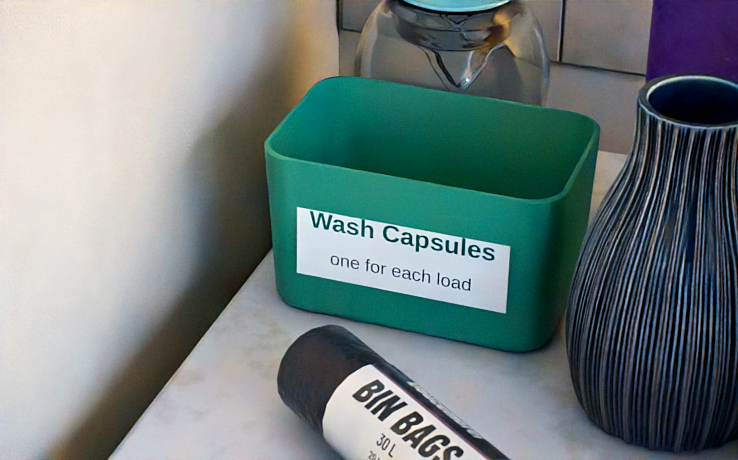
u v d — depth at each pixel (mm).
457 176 1078
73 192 940
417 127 1073
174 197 1067
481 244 970
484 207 957
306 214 1000
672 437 915
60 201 928
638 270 881
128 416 1060
